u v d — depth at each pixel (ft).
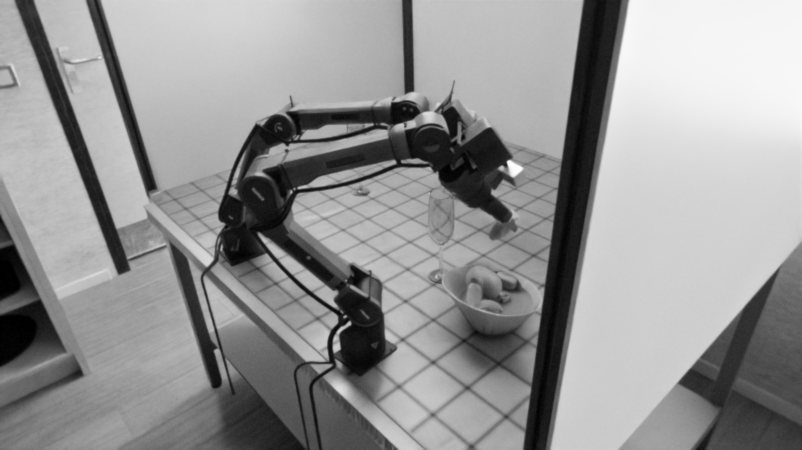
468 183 2.718
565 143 1.445
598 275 1.664
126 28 4.766
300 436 5.192
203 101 5.473
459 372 3.211
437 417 2.932
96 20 4.508
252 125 5.941
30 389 6.805
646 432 5.087
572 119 1.402
